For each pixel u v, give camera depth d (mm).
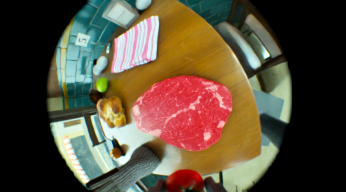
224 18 485
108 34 329
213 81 143
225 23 317
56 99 310
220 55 142
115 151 307
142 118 220
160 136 199
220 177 316
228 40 333
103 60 305
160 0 191
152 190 51
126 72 268
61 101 369
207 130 148
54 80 212
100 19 209
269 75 454
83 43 209
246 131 121
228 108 130
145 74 228
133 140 279
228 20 292
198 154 174
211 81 144
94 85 475
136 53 224
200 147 154
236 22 539
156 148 231
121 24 231
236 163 124
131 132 278
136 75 245
